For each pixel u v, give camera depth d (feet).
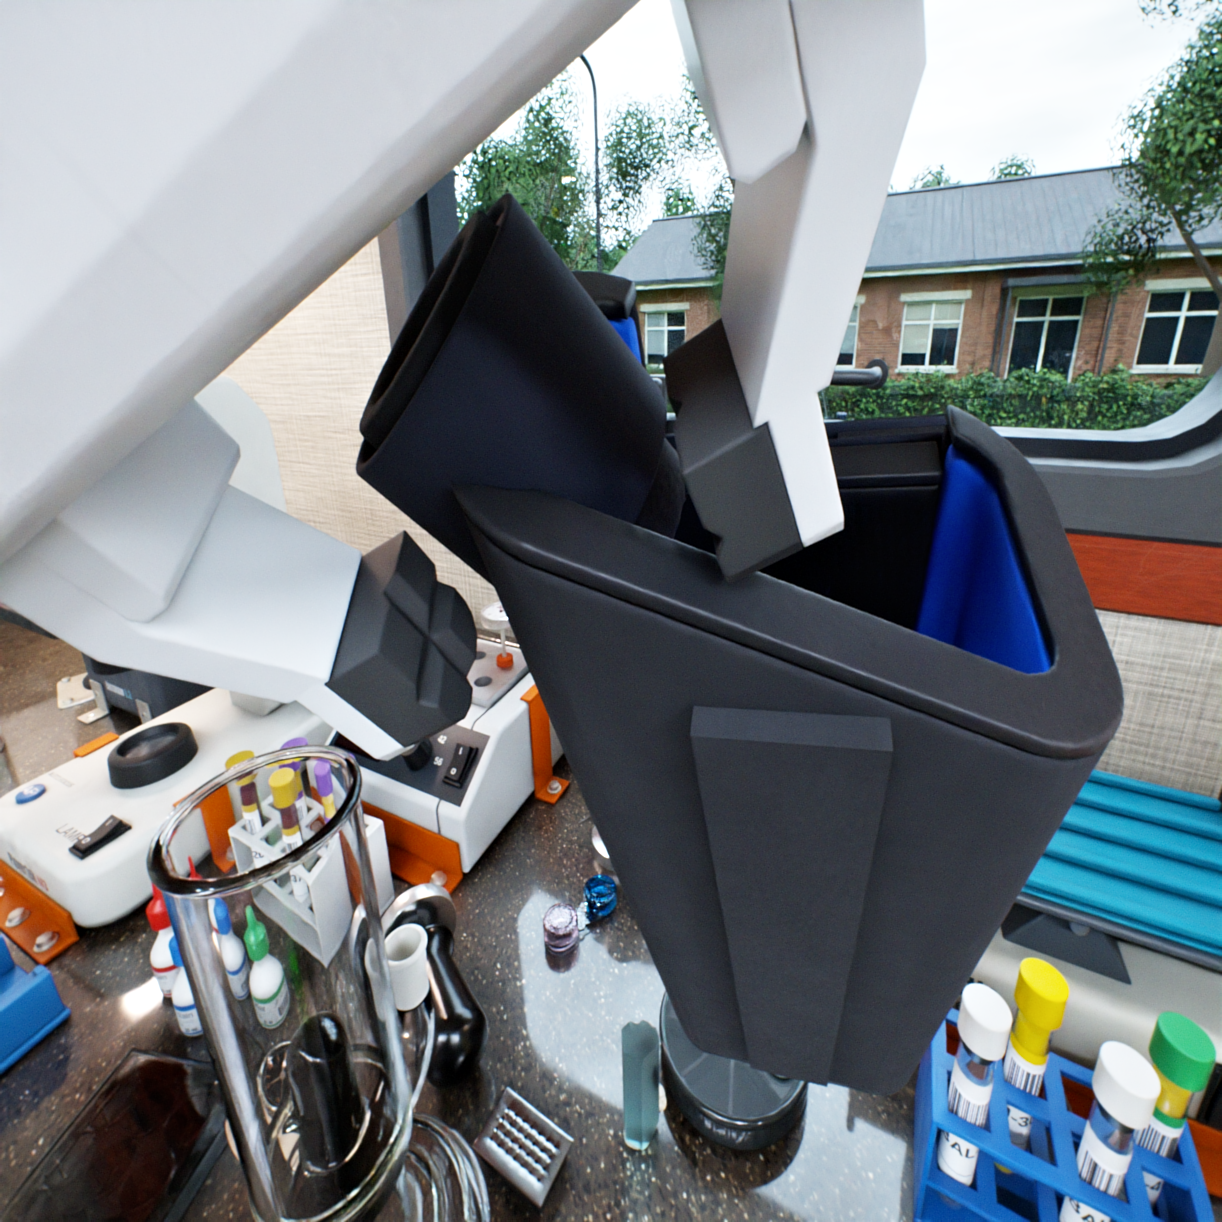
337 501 2.760
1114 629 1.542
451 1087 1.154
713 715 0.256
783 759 0.249
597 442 0.254
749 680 0.242
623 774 0.316
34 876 1.539
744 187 0.183
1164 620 1.491
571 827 1.810
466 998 1.191
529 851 1.728
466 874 1.658
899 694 0.228
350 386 2.531
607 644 0.248
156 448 0.207
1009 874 0.301
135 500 0.195
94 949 1.480
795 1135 1.103
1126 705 1.575
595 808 0.363
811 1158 1.072
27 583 0.187
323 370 2.578
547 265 0.244
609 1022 1.292
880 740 0.232
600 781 0.328
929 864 0.306
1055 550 0.301
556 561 0.223
